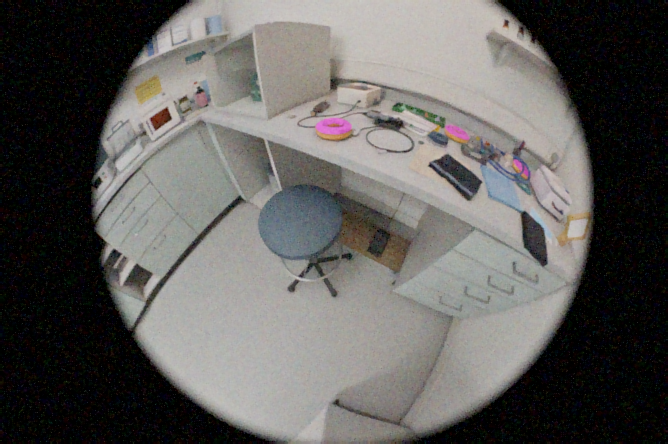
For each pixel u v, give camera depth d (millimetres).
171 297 725
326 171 1101
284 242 527
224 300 839
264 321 799
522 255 257
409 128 503
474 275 413
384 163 372
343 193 1489
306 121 519
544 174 298
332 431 203
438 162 363
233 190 1256
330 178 1201
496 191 326
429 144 454
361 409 440
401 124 489
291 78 524
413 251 894
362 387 552
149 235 608
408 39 482
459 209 296
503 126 465
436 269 505
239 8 555
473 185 317
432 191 320
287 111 594
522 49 176
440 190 323
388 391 521
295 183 850
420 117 572
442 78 507
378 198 1310
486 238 309
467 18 267
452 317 809
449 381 401
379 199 1311
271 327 780
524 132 405
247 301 868
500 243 288
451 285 523
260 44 334
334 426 239
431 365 606
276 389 501
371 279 1029
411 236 1249
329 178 1187
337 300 933
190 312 707
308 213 605
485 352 362
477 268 386
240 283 942
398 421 344
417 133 492
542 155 384
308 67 559
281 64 448
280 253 515
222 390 388
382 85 716
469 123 590
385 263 1014
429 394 415
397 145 432
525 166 403
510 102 402
